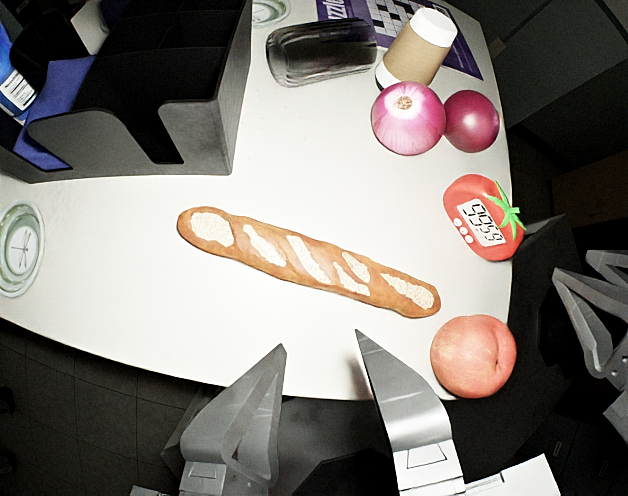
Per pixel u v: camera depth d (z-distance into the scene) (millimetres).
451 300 262
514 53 816
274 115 233
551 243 523
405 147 221
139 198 200
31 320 164
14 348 659
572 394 1348
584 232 1162
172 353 199
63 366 727
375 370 99
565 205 1228
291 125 236
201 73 146
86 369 756
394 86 201
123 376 794
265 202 226
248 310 216
